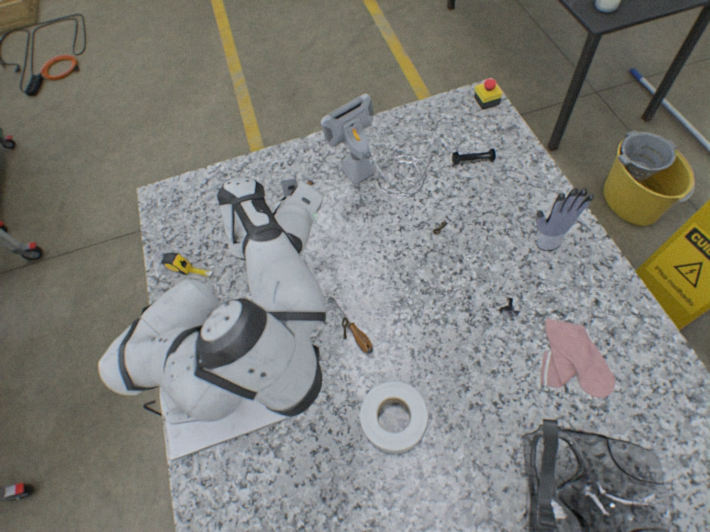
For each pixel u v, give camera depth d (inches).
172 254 53.47
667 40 112.68
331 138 53.28
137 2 141.41
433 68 114.98
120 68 126.10
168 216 59.71
